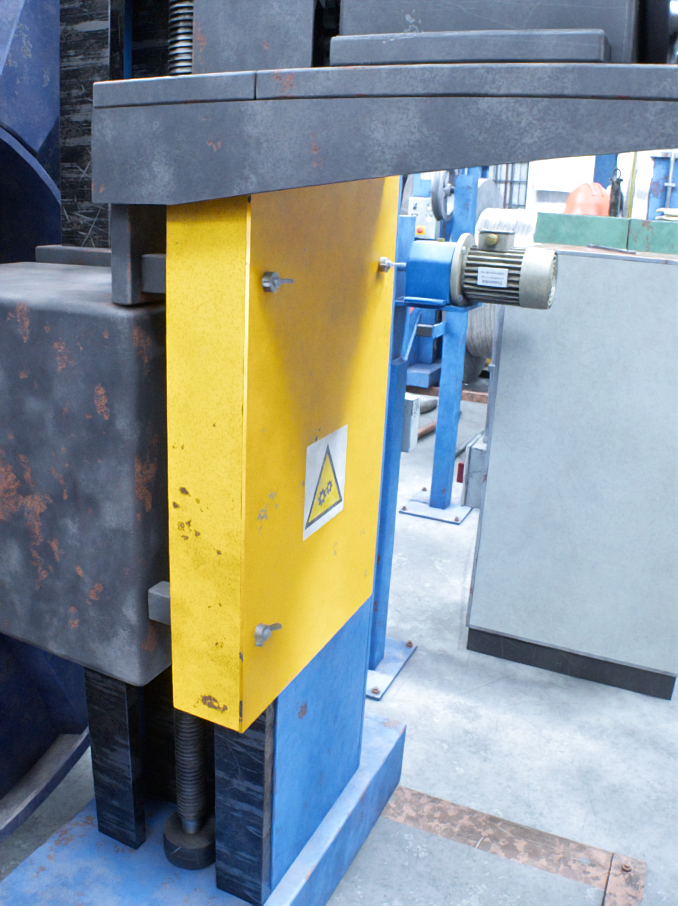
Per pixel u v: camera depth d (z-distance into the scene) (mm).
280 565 689
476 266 1727
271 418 629
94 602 719
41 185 1170
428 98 455
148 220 620
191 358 603
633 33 437
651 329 1816
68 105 975
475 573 2181
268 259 583
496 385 2027
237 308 574
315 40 749
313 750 1264
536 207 12381
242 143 518
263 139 510
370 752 1564
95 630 728
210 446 615
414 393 5311
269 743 1097
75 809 1589
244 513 615
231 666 661
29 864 1237
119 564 692
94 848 1283
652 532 1927
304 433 689
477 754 1810
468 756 1803
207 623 661
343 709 1365
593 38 412
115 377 642
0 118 1058
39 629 767
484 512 2125
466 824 1580
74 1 934
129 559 686
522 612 2142
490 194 5201
